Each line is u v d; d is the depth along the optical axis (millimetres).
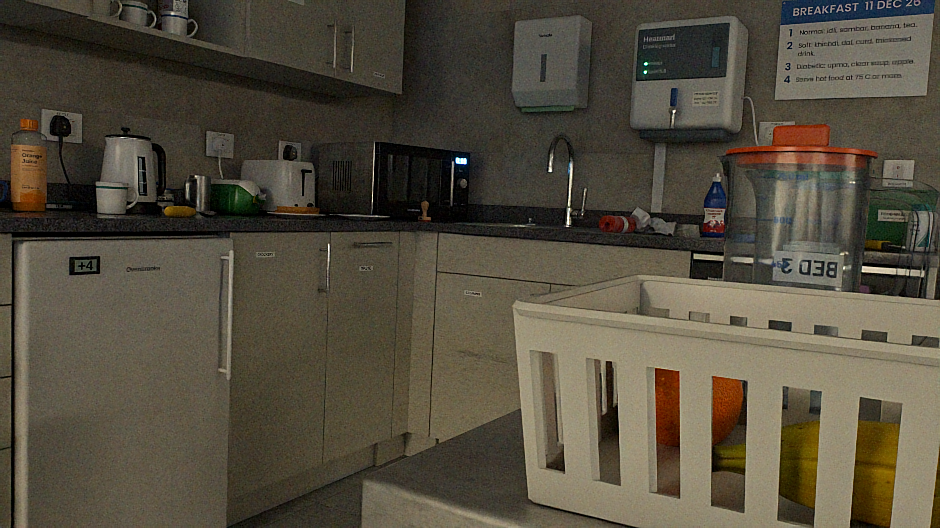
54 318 1609
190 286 1899
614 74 2948
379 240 2583
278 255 2189
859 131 2510
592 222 2999
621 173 2949
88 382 1686
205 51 2307
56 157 2196
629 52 2913
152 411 1834
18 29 2078
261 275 2140
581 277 2426
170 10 2313
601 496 288
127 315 1755
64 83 2199
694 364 264
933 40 2390
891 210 2267
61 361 1630
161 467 1869
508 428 405
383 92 2994
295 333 2275
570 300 344
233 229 1991
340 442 2494
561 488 296
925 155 2414
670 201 2852
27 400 1575
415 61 3442
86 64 2250
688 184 2814
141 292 1782
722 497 310
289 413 2280
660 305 444
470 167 3310
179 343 1884
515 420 421
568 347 286
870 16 2474
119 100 2349
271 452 2229
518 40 3014
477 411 2653
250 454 2159
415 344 2783
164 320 1842
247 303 2104
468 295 2653
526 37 2995
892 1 2440
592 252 2402
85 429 1689
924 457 235
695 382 265
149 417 1828
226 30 2383
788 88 2614
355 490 2511
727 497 310
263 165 2571
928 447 234
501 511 295
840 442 245
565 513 296
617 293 409
